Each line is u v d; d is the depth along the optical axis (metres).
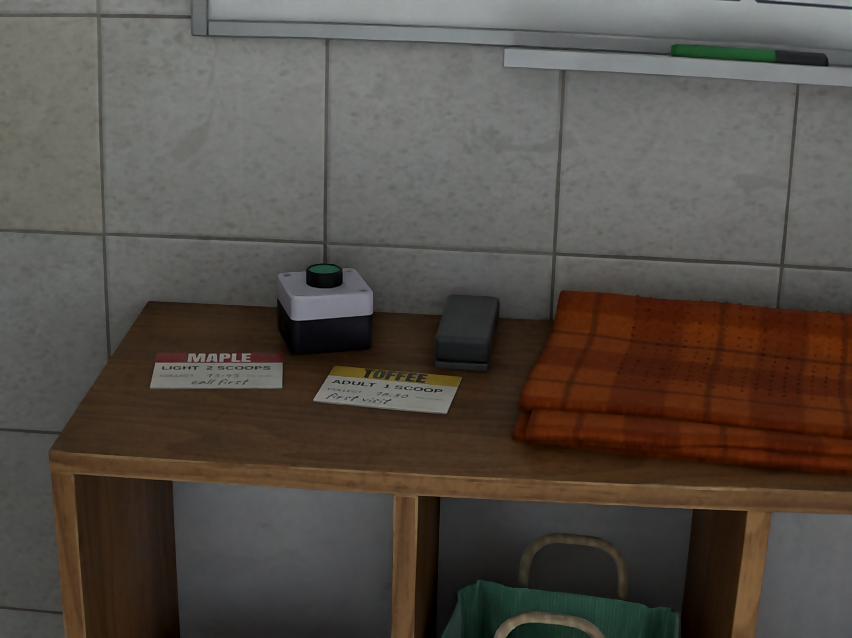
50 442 1.533
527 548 1.395
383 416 1.245
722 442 1.176
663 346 1.340
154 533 1.457
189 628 1.585
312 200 1.432
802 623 1.541
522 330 1.426
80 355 1.499
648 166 1.402
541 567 1.535
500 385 1.309
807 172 1.394
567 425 1.194
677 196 1.410
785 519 1.502
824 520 1.500
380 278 1.454
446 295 1.456
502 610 1.411
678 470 1.169
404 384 1.299
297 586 1.559
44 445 1.535
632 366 1.295
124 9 1.381
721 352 1.332
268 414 1.242
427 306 1.461
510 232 1.431
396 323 1.434
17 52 1.400
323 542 1.540
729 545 1.234
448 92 1.391
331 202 1.432
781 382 1.276
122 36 1.390
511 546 1.529
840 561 1.515
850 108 1.372
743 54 1.296
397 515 1.169
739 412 1.209
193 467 1.164
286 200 1.434
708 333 1.355
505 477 1.152
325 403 1.265
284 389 1.288
